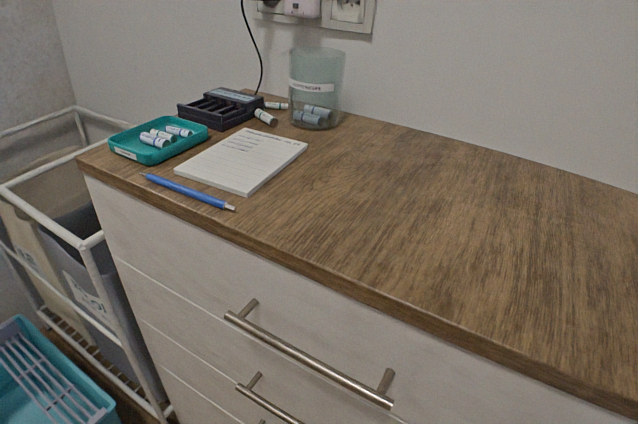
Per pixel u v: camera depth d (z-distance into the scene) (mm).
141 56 820
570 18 395
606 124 430
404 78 544
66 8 877
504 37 446
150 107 895
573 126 454
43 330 1210
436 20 479
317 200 393
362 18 521
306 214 371
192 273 448
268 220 360
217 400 653
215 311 468
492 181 446
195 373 638
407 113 569
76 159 457
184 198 386
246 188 393
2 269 1034
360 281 298
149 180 413
